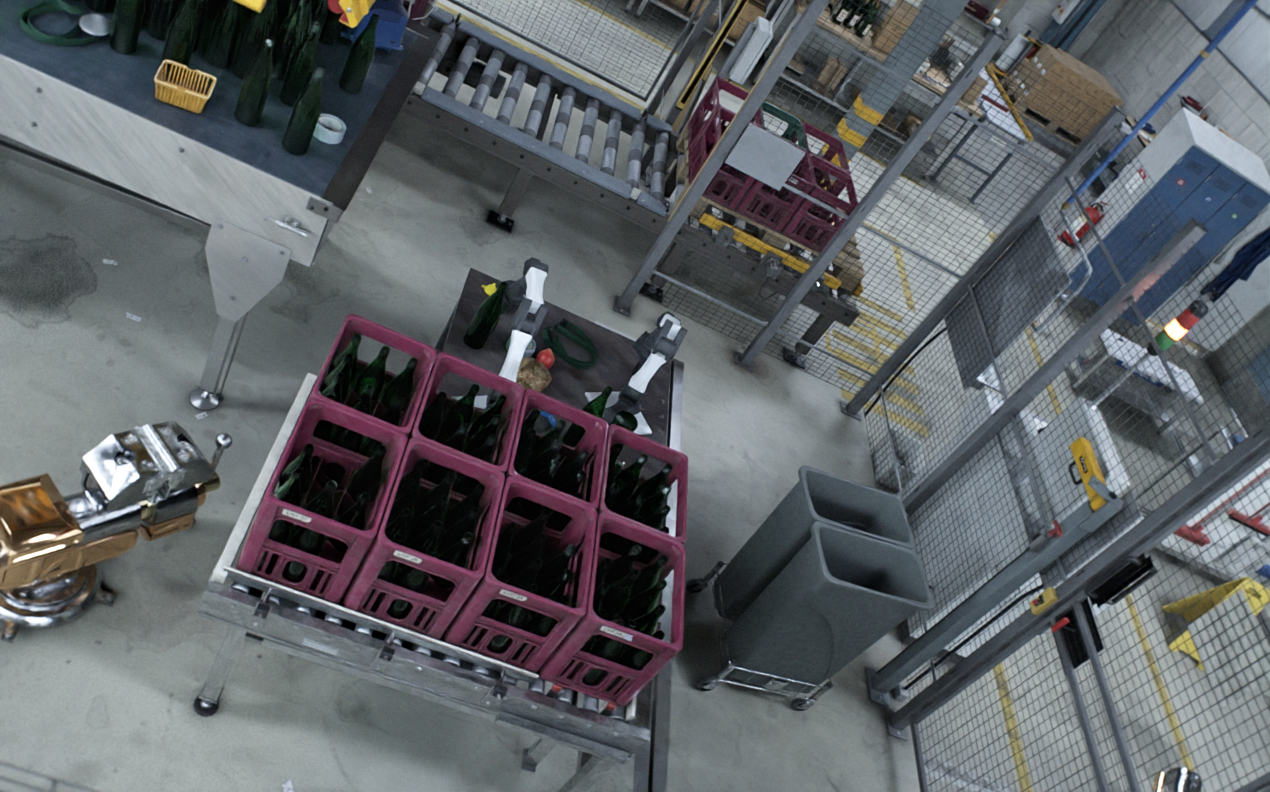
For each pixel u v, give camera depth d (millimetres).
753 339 5871
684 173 5955
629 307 5752
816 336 6095
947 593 4737
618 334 4409
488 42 5997
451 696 2978
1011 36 14420
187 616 3301
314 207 3252
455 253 5325
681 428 5251
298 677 3349
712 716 4083
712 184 5640
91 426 3595
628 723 3084
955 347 5369
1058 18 13411
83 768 2838
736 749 4029
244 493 3725
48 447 3456
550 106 6043
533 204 6011
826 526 3818
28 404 3527
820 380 6234
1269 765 5785
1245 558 6613
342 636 2813
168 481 3056
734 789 3893
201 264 4391
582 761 3335
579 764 3335
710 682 4098
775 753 4109
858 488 4119
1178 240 4068
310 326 4462
